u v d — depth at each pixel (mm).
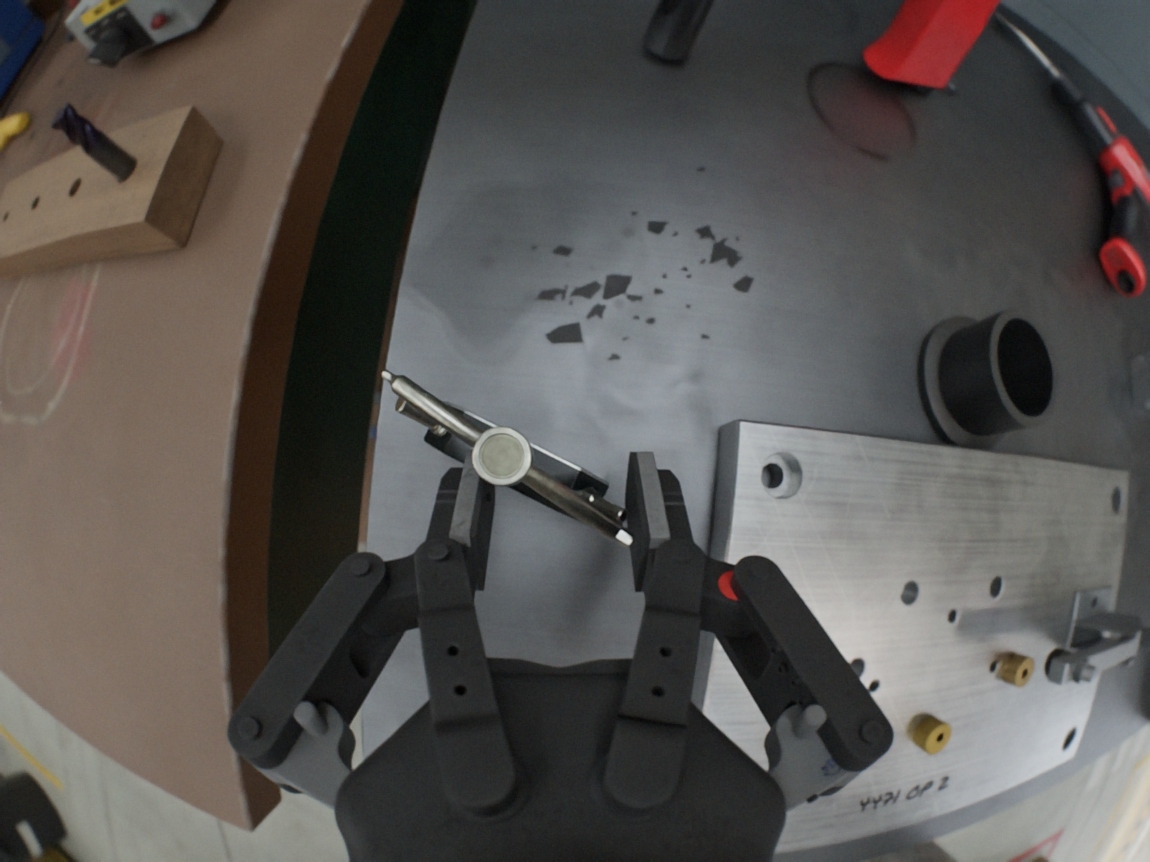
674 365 229
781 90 246
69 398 181
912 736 191
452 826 73
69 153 158
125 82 201
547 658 217
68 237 154
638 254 234
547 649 217
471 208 234
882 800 188
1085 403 235
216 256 189
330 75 200
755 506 200
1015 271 241
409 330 228
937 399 223
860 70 251
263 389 204
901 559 199
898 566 199
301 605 278
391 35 276
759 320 232
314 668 95
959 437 222
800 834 186
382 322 382
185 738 169
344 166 269
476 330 229
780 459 213
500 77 242
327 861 971
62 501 177
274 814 980
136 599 174
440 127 239
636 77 244
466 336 229
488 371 227
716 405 228
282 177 193
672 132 241
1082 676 134
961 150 249
